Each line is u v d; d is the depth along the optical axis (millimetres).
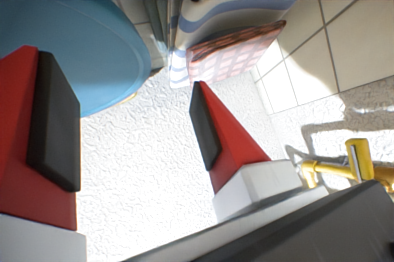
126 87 123
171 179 411
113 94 125
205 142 55
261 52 280
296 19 272
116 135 348
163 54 319
